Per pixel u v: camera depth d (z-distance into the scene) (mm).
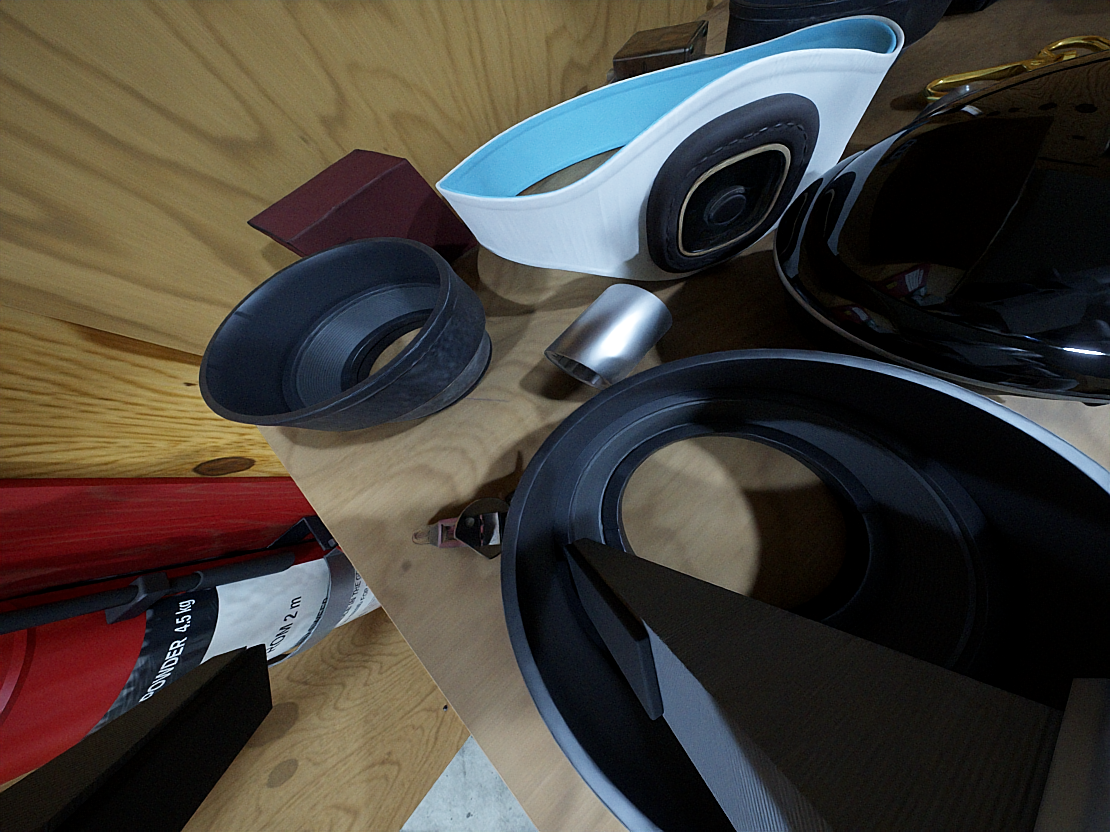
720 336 115
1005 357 52
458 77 173
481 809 714
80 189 120
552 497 72
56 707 160
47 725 157
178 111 123
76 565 210
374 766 344
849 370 56
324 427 93
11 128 104
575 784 71
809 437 83
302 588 273
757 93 71
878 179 61
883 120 148
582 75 217
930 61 160
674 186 82
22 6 94
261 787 288
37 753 158
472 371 115
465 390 120
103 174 121
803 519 85
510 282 154
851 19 100
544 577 61
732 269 128
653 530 91
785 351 59
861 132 148
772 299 117
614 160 74
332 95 147
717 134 73
